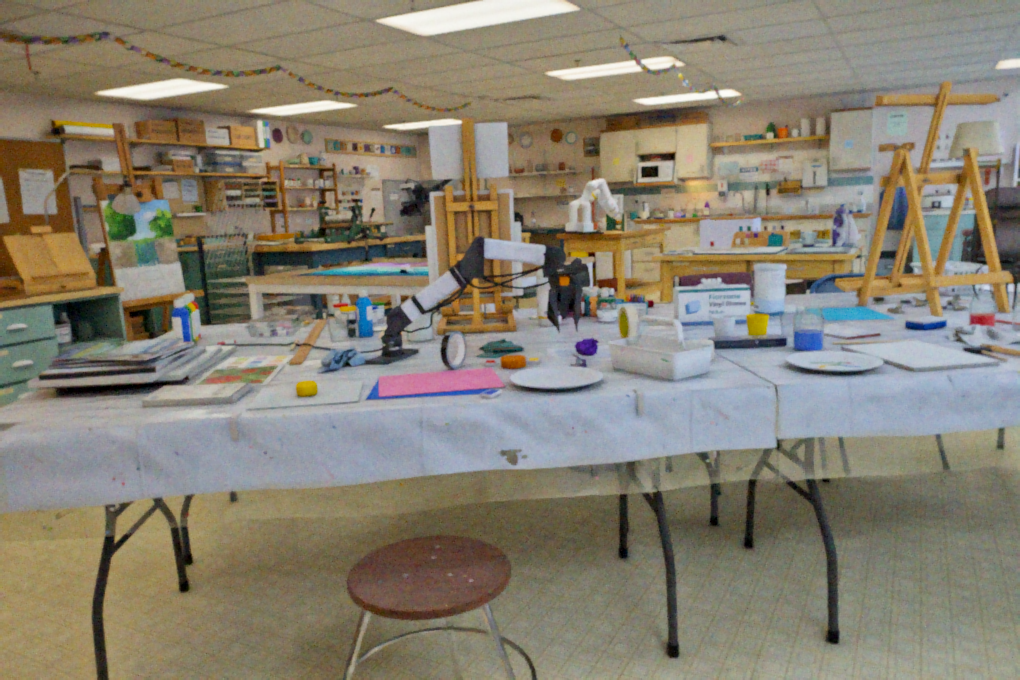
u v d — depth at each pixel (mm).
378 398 1786
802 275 4602
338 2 4314
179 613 2286
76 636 2182
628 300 2828
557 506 2976
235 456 1677
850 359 1968
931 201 8718
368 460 1697
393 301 5051
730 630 2075
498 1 4441
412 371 2076
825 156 9485
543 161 11228
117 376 1936
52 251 4088
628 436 1738
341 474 1690
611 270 10366
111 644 2133
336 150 10450
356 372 2093
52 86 6551
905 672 1863
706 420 1753
